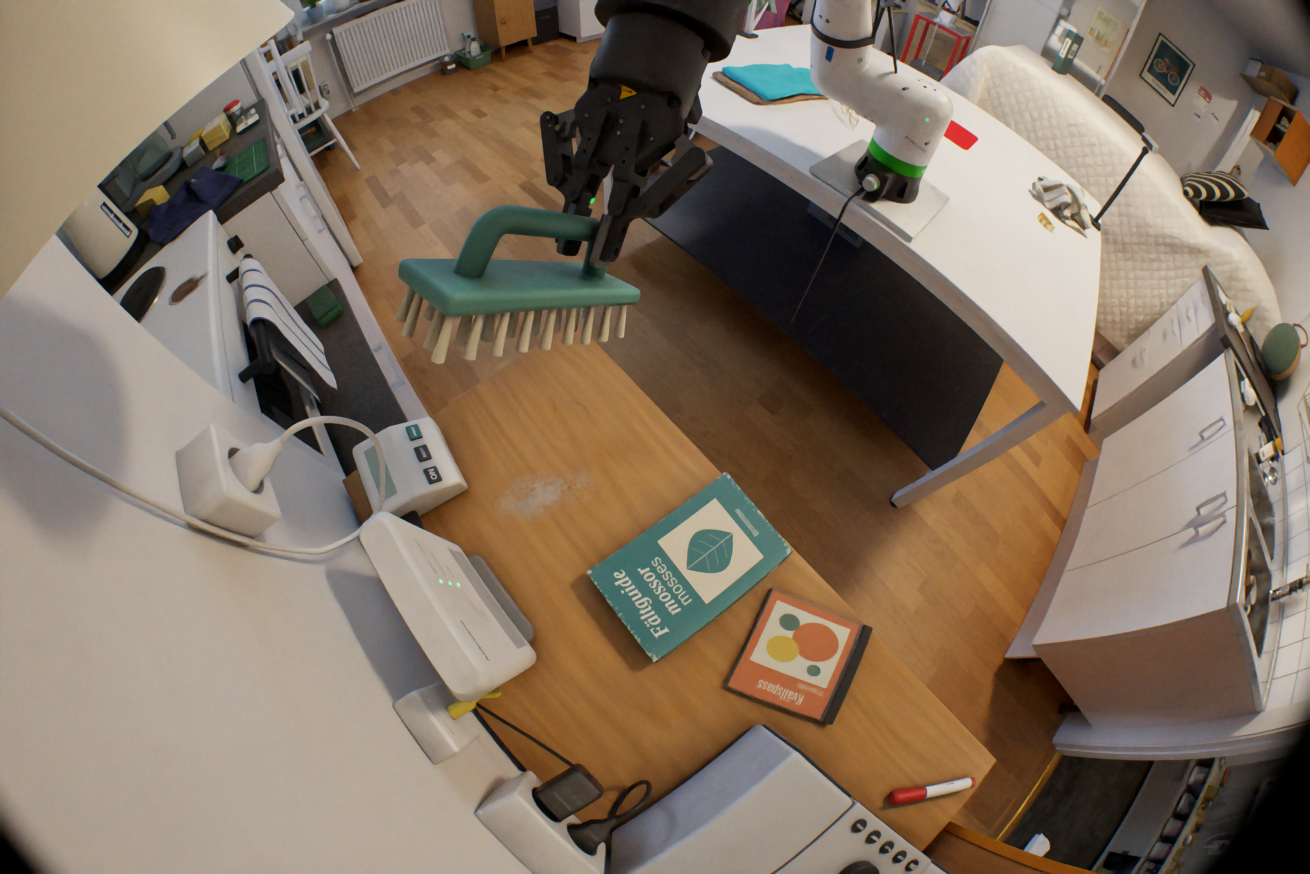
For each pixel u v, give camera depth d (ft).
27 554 0.176
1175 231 2.569
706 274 5.558
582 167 0.929
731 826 0.751
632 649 1.382
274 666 0.608
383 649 1.094
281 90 6.398
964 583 3.498
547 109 7.892
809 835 0.706
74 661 0.171
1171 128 4.342
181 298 1.582
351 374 2.703
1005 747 2.400
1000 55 3.720
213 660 0.458
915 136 2.142
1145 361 3.269
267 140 2.496
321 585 1.033
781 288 4.463
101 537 0.355
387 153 7.328
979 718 2.680
